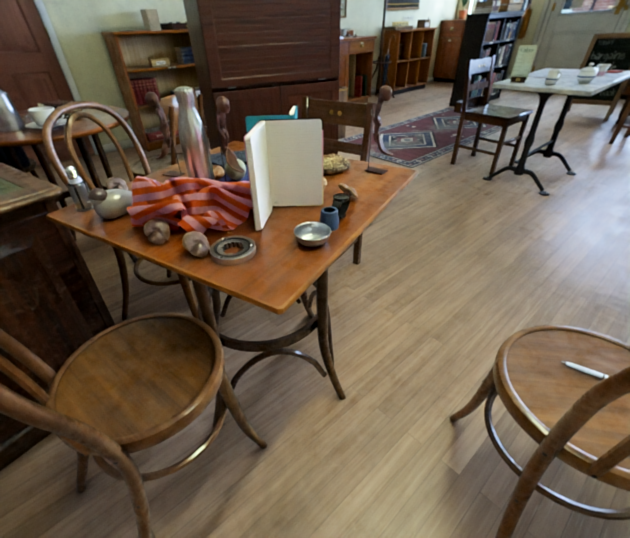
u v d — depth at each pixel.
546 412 0.737
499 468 1.086
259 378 1.385
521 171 2.711
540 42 6.100
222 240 0.751
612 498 1.017
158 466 1.118
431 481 1.061
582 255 2.006
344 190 0.932
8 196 0.936
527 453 1.120
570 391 0.776
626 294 1.725
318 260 0.706
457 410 1.248
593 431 0.702
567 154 3.390
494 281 1.837
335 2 2.094
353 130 4.300
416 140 3.881
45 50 3.211
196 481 1.079
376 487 1.051
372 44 5.129
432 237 2.212
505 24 4.916
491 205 2.553
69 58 3.337
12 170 1.103
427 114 4.860
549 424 0.715
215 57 1.998
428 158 3.393
